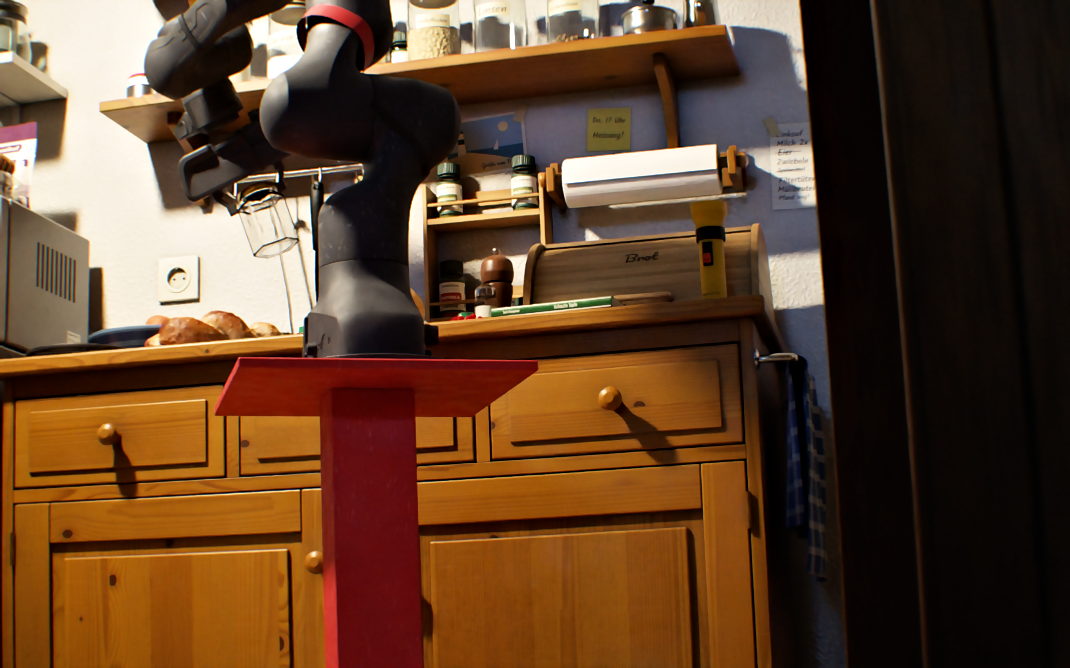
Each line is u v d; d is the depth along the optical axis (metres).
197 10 2.513
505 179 2.992
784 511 2.710
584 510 2.391
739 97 2.927
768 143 2.900
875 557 0.482
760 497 2.340
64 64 3.237
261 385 1.986
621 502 2.382
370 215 2.067
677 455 2.377
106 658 2.508
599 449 2.401
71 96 3.220
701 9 2.818
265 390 2.020
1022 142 0.292
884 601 0.479
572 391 2.421
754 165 2.899
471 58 2.829
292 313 3.033
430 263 2.938
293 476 2.495
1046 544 0.278
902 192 0.301
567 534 2.393
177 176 3.136
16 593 2.559
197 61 2.577
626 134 2.957
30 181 3.005
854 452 0.489
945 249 0.293
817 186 0.507
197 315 3.074
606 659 2.346
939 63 0.299
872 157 0.504
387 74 2.860
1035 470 0.282
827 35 0.514
